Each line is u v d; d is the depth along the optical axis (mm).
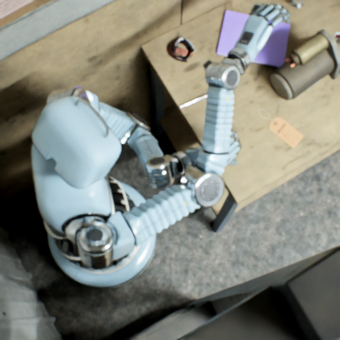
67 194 1336
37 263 2559
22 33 1449
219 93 1412
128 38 1793
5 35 1411
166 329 1119
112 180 2016
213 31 1899
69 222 1375
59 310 2507
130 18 1680
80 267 2257
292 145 1802
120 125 1659
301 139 1808
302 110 1834
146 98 2373
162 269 2565
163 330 1118
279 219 2632
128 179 2667
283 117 1826
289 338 446
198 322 1123
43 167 1348
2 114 1778
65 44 1609
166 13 1775
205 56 1875
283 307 453
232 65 1404
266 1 1935
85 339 2477
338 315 399
